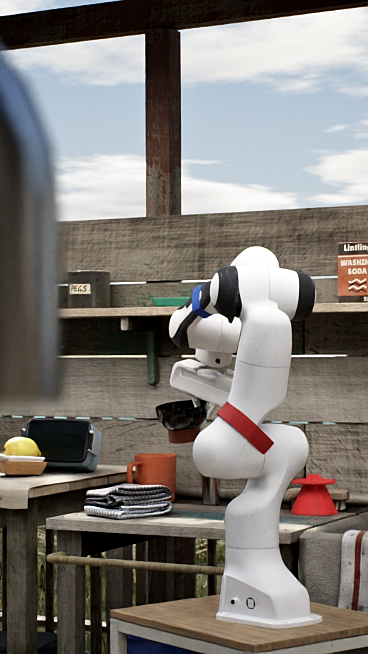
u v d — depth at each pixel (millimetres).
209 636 2761
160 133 4093
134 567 3346
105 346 4147
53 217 223
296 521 3438
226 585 2920
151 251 4080
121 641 3005
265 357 2864
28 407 4266
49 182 223
